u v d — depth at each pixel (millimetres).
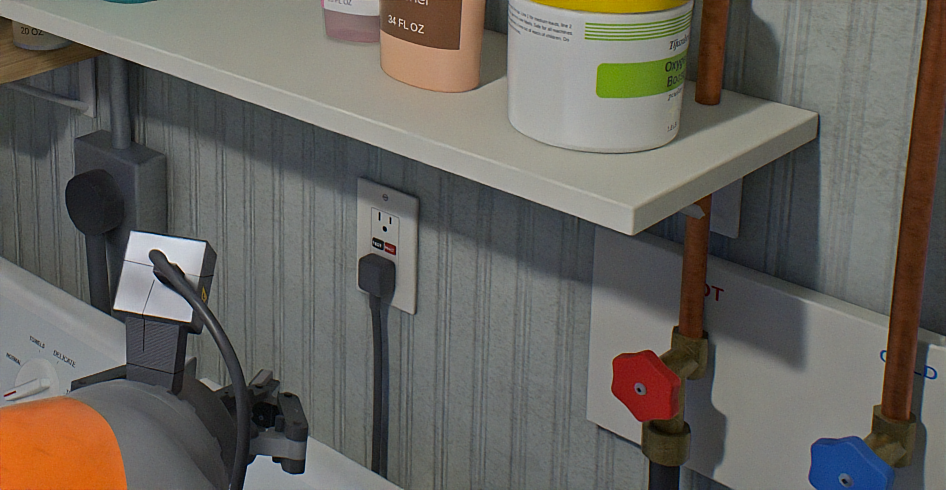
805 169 1049
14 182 1820
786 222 1067
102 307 1622
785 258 1074
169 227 1604
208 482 602
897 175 1003
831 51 1017
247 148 1481
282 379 1514
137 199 1563
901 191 1004
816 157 1041
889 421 996
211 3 1311
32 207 1801
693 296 1088
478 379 1314
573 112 958
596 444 1233
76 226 1604
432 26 1064
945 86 934
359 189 1367
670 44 947
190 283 716
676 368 1082
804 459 1075
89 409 607
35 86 1743
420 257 1335
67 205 1609
